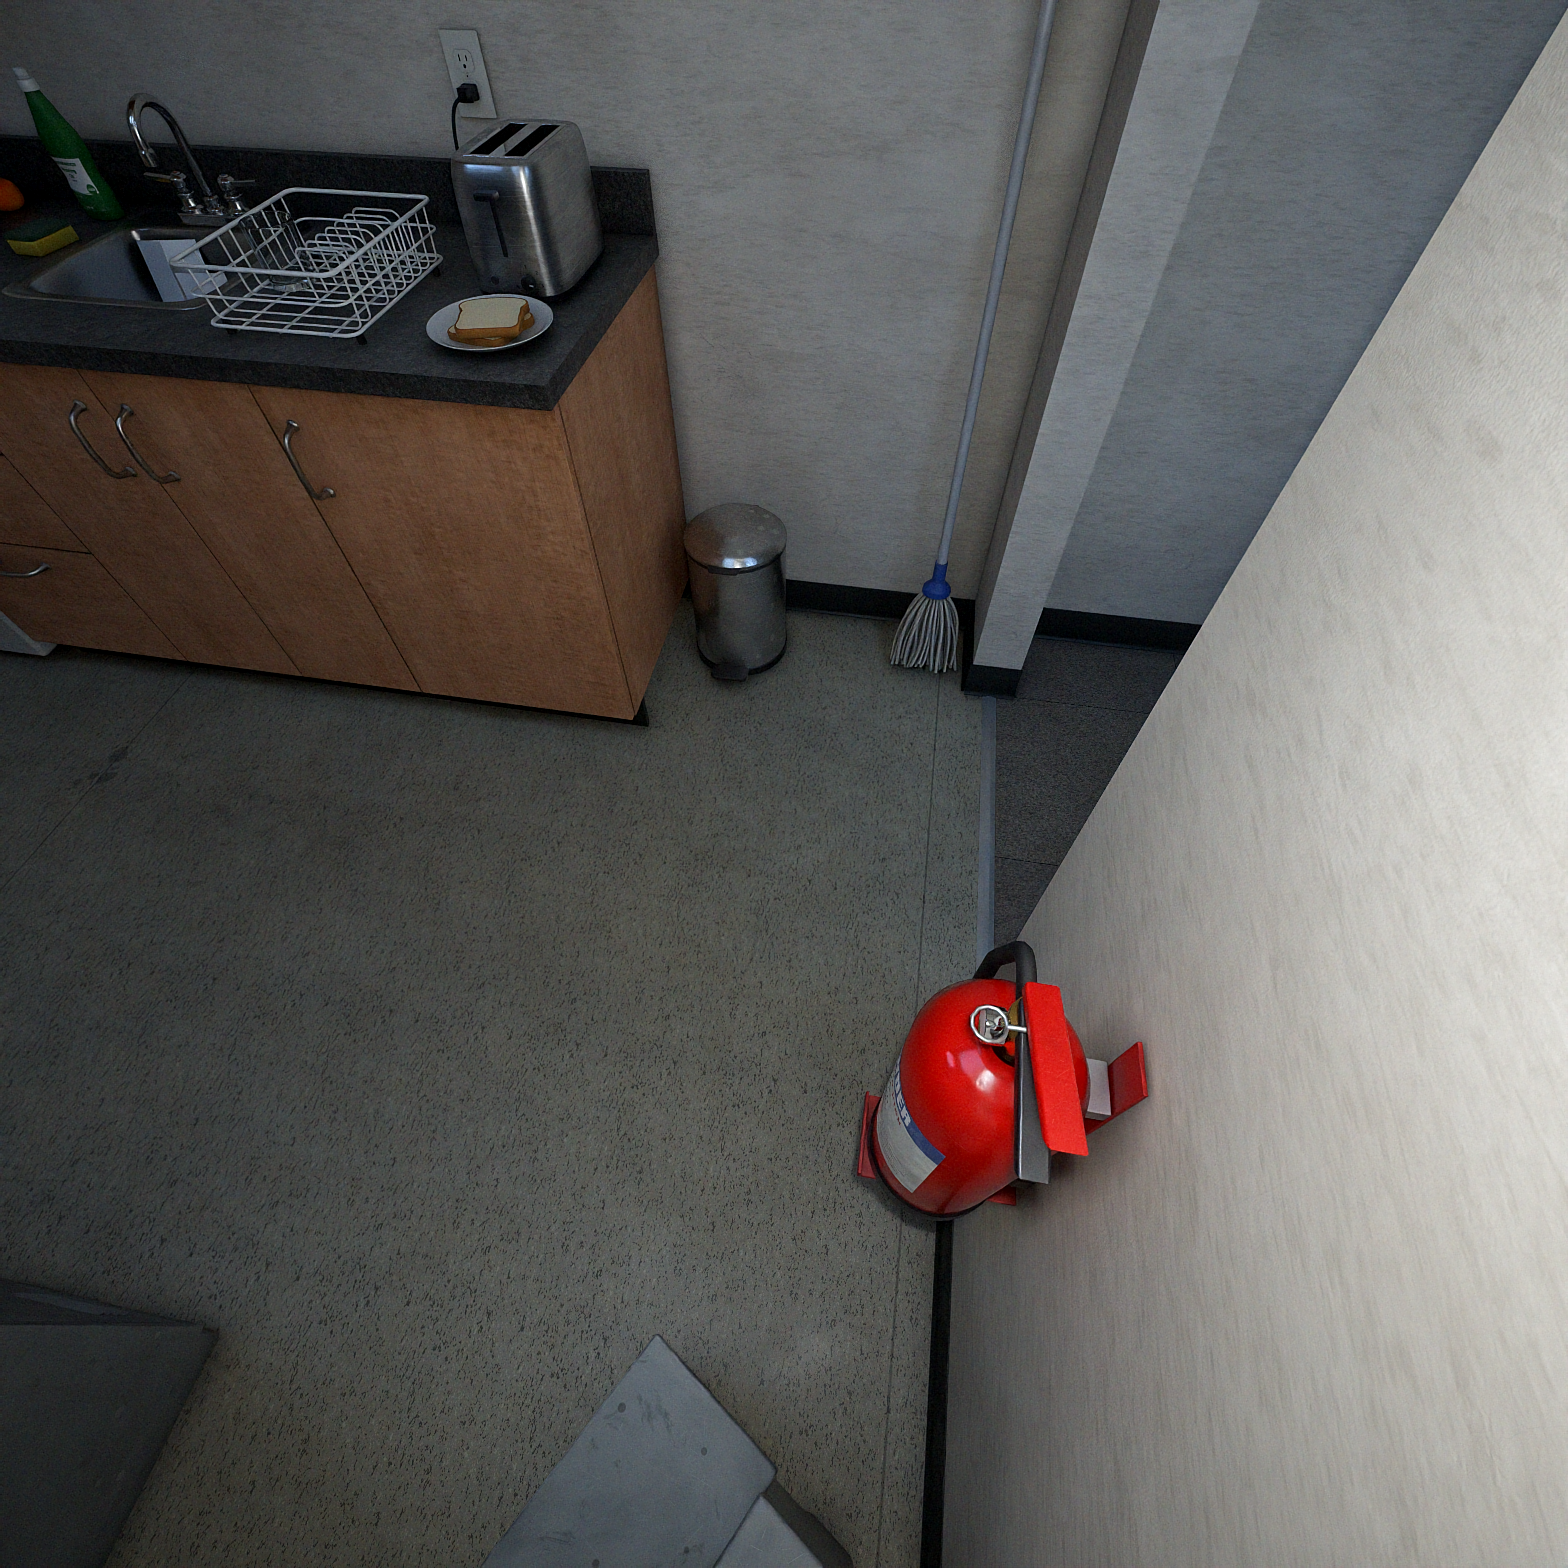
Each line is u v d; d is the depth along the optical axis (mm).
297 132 1446
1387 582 363
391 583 1561
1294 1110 378
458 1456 1096
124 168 1530
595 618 1540
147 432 1358
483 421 1224
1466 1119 278
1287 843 417
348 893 1639
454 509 1378
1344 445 415
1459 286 342
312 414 1269
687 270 1521
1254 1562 361
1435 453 343
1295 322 1414
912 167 1327
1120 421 1611
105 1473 1010
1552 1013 250
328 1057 1432
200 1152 1335
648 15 1229
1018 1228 827
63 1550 965
